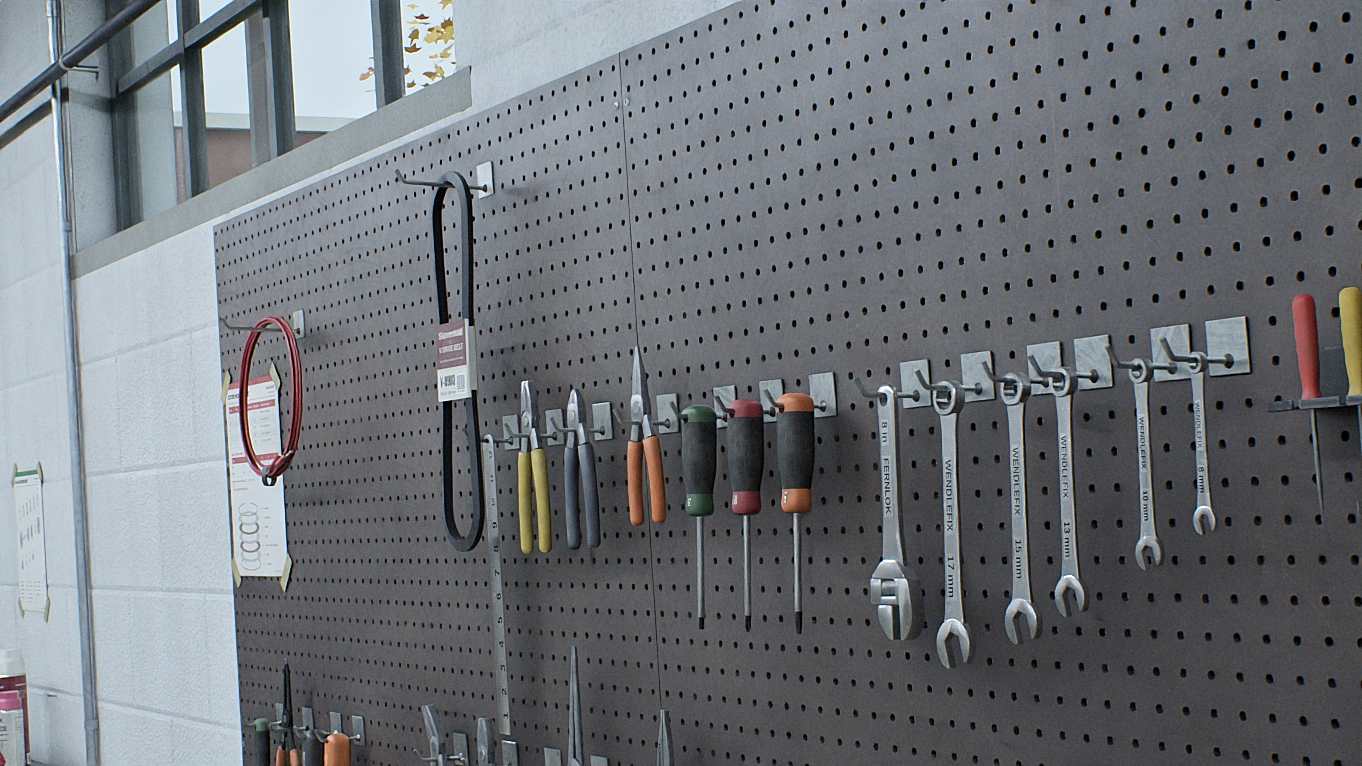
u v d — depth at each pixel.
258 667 2.959
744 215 1.835
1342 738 1.279
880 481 1.676
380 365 2.541
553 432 2.151
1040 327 1.505
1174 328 1.386
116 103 3.798
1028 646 1.528
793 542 1.786
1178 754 1.400
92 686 3.752
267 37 3.129
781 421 1.716
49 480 3.990
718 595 1.893
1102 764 1.464
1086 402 1.466
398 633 2.522
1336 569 1.279
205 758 3.235
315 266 2.714
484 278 2.286
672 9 1.966
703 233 1.894
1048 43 1.487
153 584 3.436
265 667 2.929
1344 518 1.272
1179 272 1.384
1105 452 1.451
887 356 1.663
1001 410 1.545
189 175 3.465
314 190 2.708
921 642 1.638
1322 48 1.274
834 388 1.724
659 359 1.969
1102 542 1.457
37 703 4.122
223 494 3.119
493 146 2.256
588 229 2.079
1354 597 1.268
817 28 1.730
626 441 2.028
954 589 1.535
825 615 1.749
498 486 2.273
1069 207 1.475
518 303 2.217
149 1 3.161
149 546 3.448
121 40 3.811
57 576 3.958
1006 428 1.541
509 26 2.258
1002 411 1.544
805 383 1.763
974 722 1.585
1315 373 1.253
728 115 1.851
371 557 2.586
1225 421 1.353
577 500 2.058
